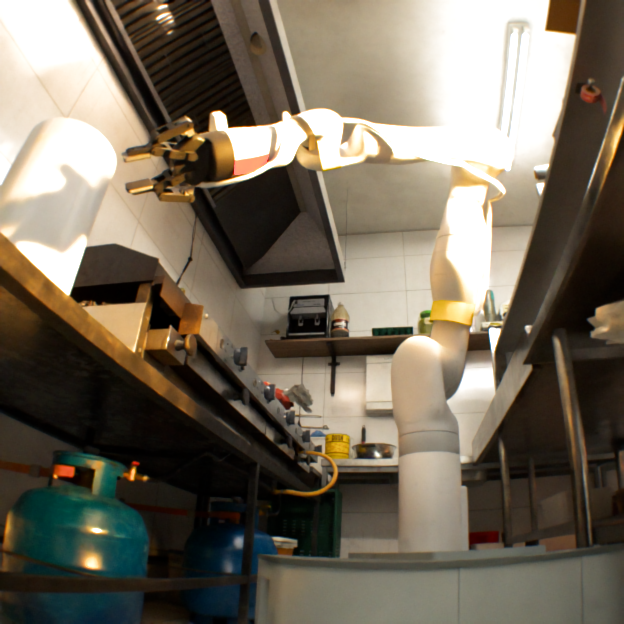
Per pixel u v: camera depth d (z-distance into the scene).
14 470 1.129
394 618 0.370
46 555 0.831
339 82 2.885
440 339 0.788
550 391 1.587
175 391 0.995
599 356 1.245
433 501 0.609
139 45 1.942
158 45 2.003
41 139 0.789
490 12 2.327
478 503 3.012
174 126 0.622
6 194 0.723
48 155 0.772
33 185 0.736
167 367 1.103
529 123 3.022
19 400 1.154
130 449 1.585
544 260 1.949
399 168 3.542
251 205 3.151
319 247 3.500
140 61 1.998
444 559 0.450
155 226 2.309
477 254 0.764
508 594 0.390
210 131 0.737
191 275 2.714
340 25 2.512
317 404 3.597
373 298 3.951
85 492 0.991
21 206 0.712
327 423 3.509
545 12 2.261
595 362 1.351
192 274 2.728
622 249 0.851
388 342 3.493
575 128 1.314
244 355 1.280
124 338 0.985
